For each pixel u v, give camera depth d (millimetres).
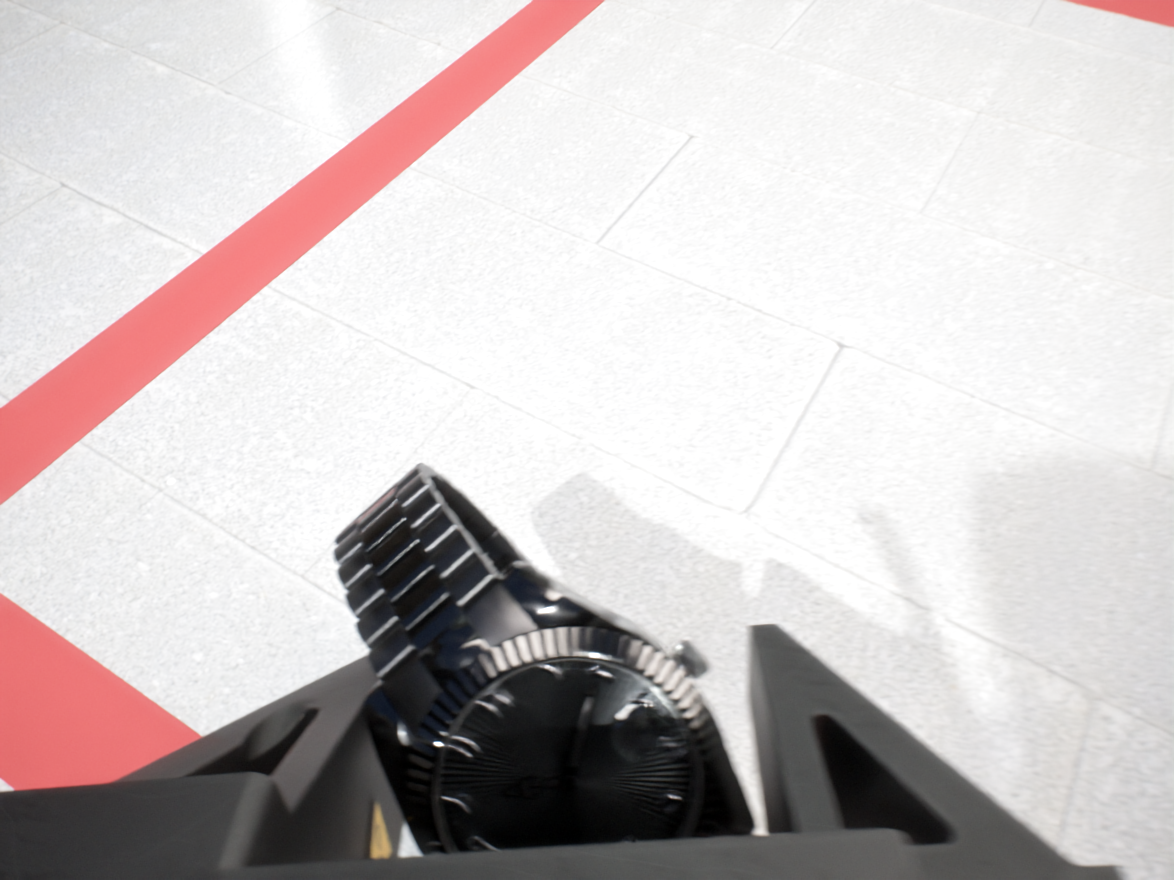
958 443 254
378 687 109
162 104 354
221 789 79
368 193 321
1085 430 258
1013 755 200
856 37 394
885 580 227
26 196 317
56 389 262
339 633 216
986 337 281
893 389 267
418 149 338
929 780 101
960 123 353
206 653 212
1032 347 278
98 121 346
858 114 357
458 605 110
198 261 297
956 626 219
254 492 241
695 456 250
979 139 347
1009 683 210
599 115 354
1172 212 320
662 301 289
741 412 260
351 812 101
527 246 305
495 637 107
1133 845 189
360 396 262
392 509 124
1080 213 319
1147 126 353
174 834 76
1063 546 234
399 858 72
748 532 235
